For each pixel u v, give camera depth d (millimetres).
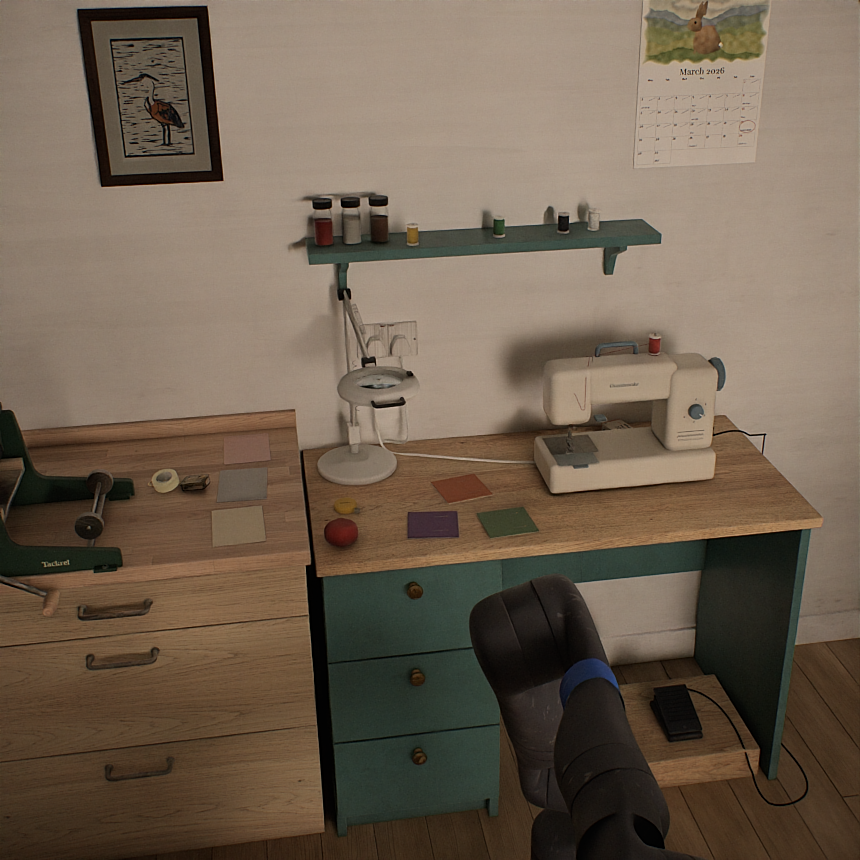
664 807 819
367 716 2480
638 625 3179
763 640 2743
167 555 2208
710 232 2733
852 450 3057
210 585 2260
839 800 2718
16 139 2392
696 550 3068
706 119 2613
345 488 2599
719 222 2727
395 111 2496
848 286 2854
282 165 2504
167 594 2253
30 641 2245
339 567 2303
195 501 2406
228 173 2492
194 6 2326
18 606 2210
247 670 2356
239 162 2486
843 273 2836
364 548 2357
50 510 2378
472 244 2505
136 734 2376
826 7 2558
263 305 2626
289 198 2536
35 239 2482
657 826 786
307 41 2407
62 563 2147
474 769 2590
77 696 2315
